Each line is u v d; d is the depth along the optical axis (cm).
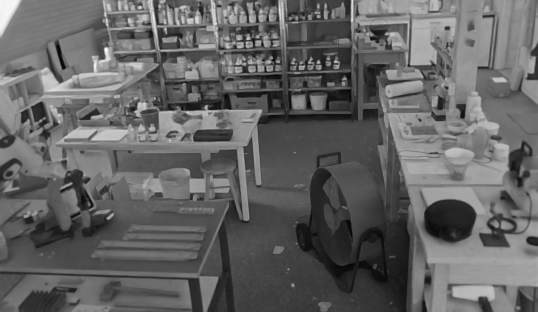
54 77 732.3
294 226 398.0
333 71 600.7
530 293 282.4
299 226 360.4
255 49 603.7
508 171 234.4
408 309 294.7
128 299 259.5
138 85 614.3
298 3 643.3
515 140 533.3
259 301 316.1
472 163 277.8
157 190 475.9
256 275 341.6
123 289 262.1
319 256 349.4
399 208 414.2
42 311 251.8
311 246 355.8
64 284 275.2
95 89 515.9
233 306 291.0
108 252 228.7
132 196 436.9
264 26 643.0
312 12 604.7
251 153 547.3
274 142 573.8
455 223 203.6
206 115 443.8
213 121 426.7
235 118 430.5
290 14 587.0
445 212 205.2
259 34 625.3
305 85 627.1
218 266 354.2
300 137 583.3
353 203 296.0
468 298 256.8
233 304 291.0
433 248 204.2
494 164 274.7
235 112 446.5
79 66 783.3
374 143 551.4
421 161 284.6
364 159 512.5
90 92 513.8
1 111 466.4
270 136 593.1
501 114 612.6
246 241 382.3
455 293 257.9
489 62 826.6
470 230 209.1
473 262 197.2
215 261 360.2
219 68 619.2
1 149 191.1
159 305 251.1
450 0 841.3
